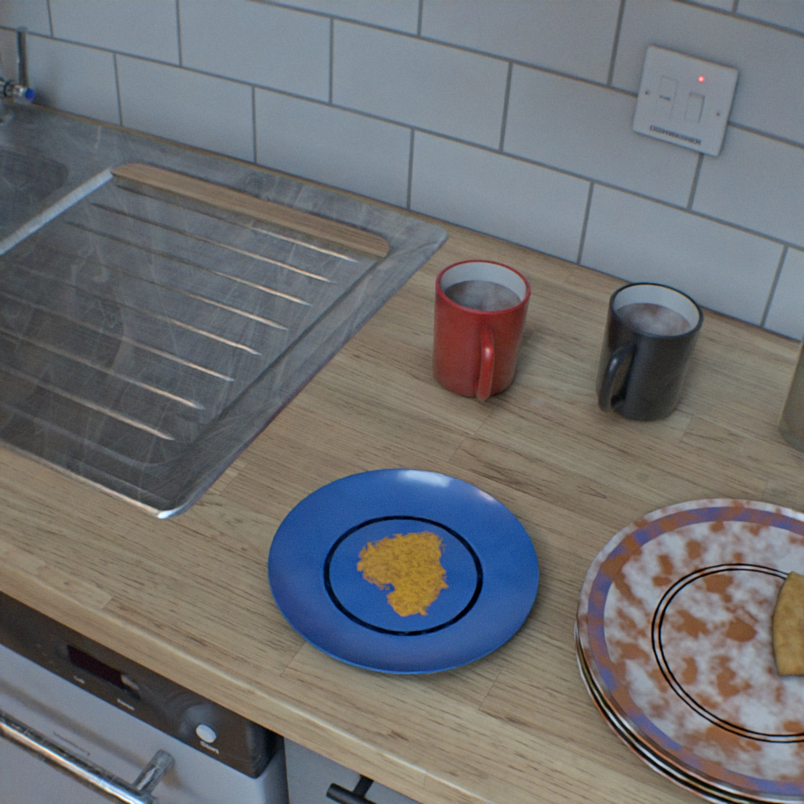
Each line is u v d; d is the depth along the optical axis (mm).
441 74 1066
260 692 753
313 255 1129
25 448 895
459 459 926
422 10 1028
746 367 1043
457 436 945
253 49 1143
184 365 994
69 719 991
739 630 786
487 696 764
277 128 1199
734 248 1046
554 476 920
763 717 735
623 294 953
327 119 1162
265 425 936
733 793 688
